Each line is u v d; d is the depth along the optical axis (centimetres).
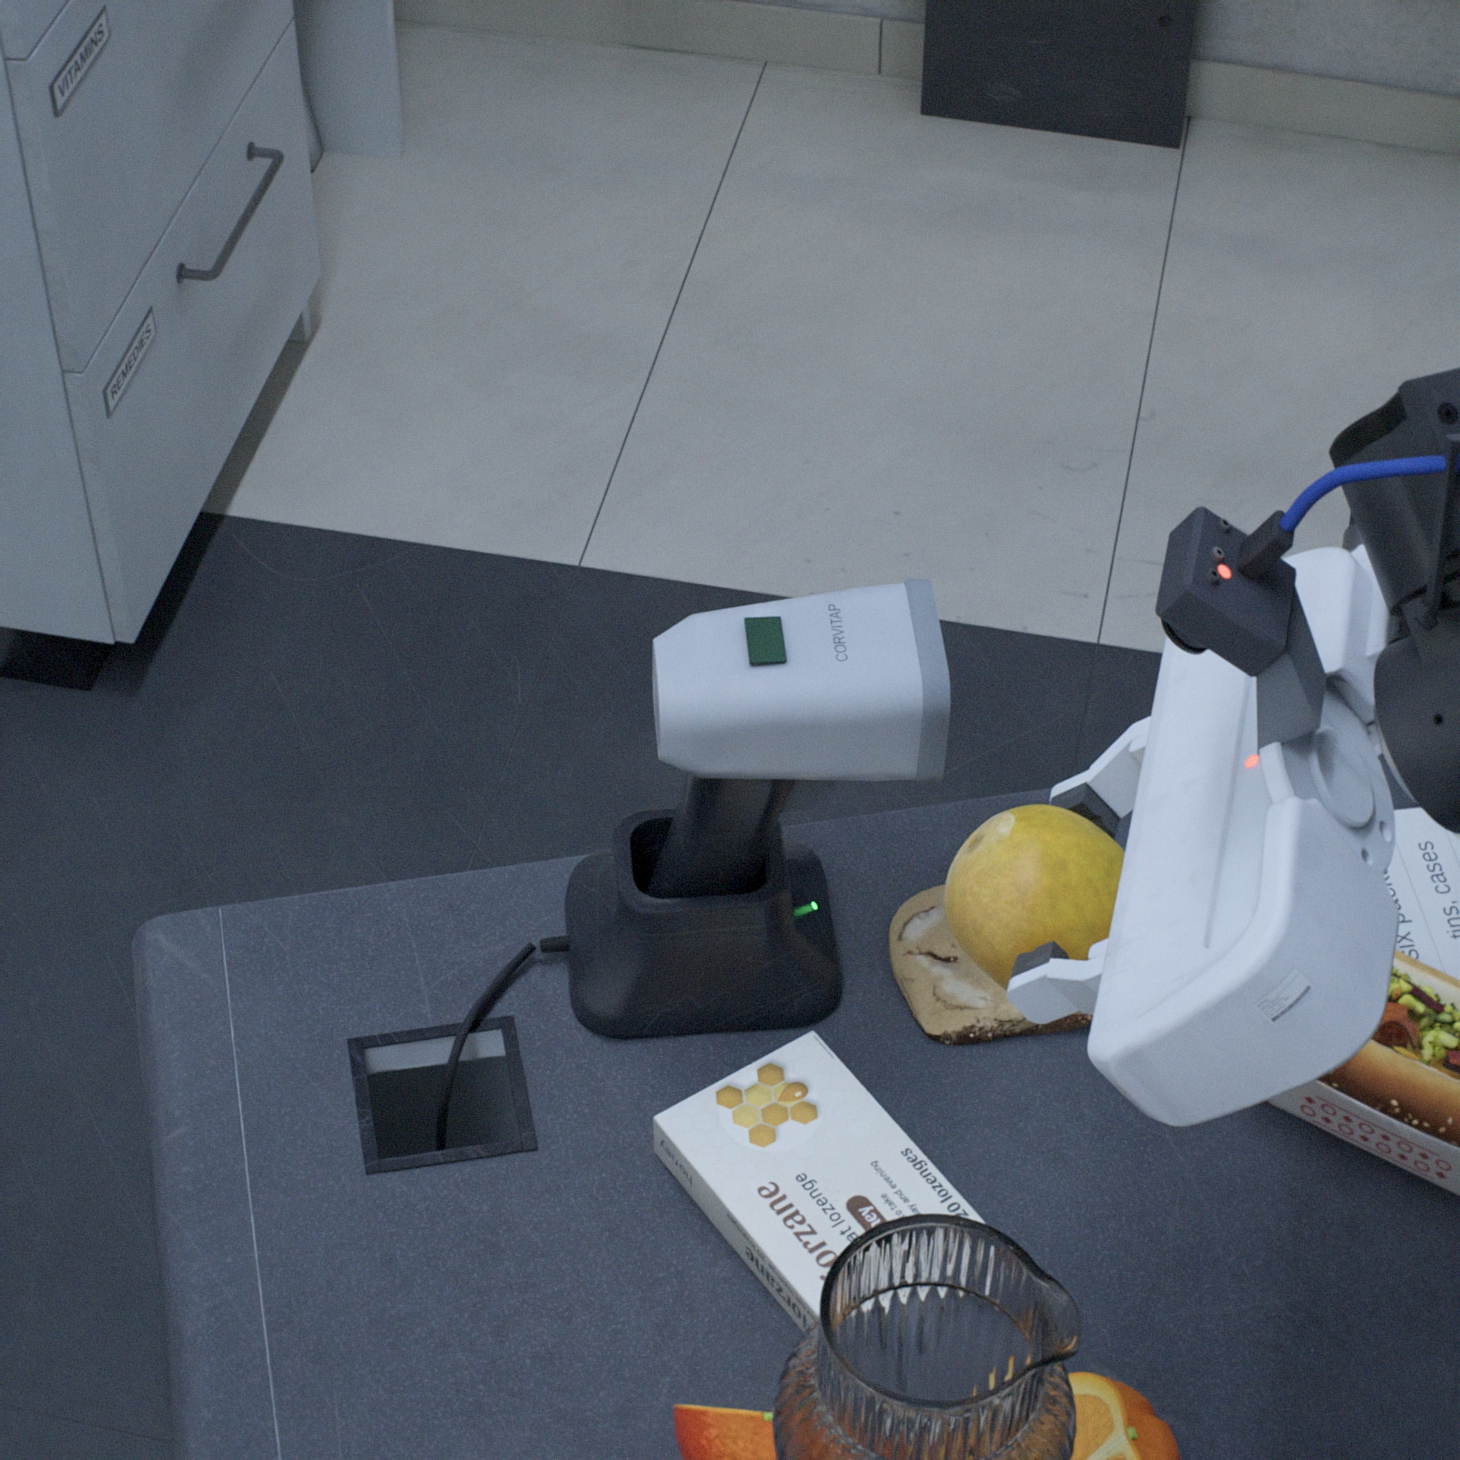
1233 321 311.0
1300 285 315.5
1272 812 82.0
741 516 289.4
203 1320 109.5
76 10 227.9
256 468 294.5
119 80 239.4
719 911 116.3
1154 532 287.9
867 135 334.4
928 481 293.0
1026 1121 116.1
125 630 264.2
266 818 261.8
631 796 263.7
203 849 259.2
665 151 332.2
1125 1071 81.7
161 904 254.8
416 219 323.4
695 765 110.2
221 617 279.6
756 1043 118.8
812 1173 111.5
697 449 296.3
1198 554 81.0
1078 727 269.6
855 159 331.1
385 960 121.8
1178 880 85.0
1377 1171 114.2
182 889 256.0
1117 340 308.6
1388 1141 113.3
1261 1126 115.8
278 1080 117.4
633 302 312.9
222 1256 111.5
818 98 339.6
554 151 332.2
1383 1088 111.6
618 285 314.9
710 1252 111.8
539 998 120.4
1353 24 324.9
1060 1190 113.7
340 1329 109.3
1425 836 126.4
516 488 292.2
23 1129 237.9
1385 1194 113.4
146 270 253.2
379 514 289.7
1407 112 330.5
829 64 343.3
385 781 264.9
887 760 110.1
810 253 318.8
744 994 118.1
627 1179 114.2
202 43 257.1
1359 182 329.0
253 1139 115.4
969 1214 110.1
